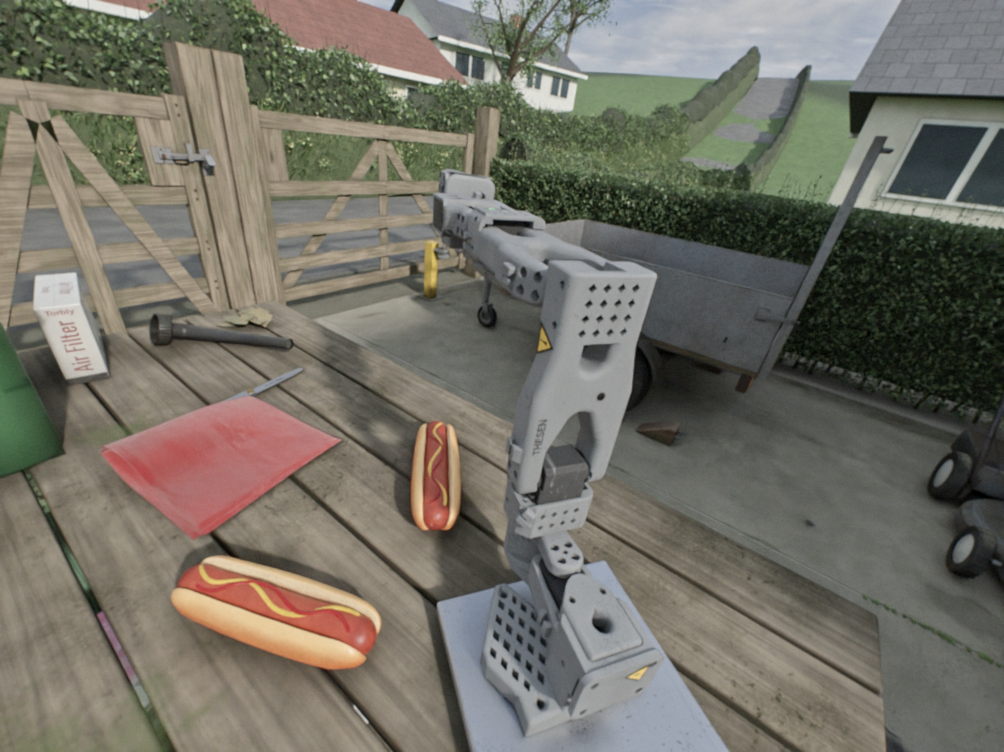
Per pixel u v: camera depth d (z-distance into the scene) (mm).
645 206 2818
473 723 249
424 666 289
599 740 249
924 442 2103
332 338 710
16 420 380
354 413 533
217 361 608
